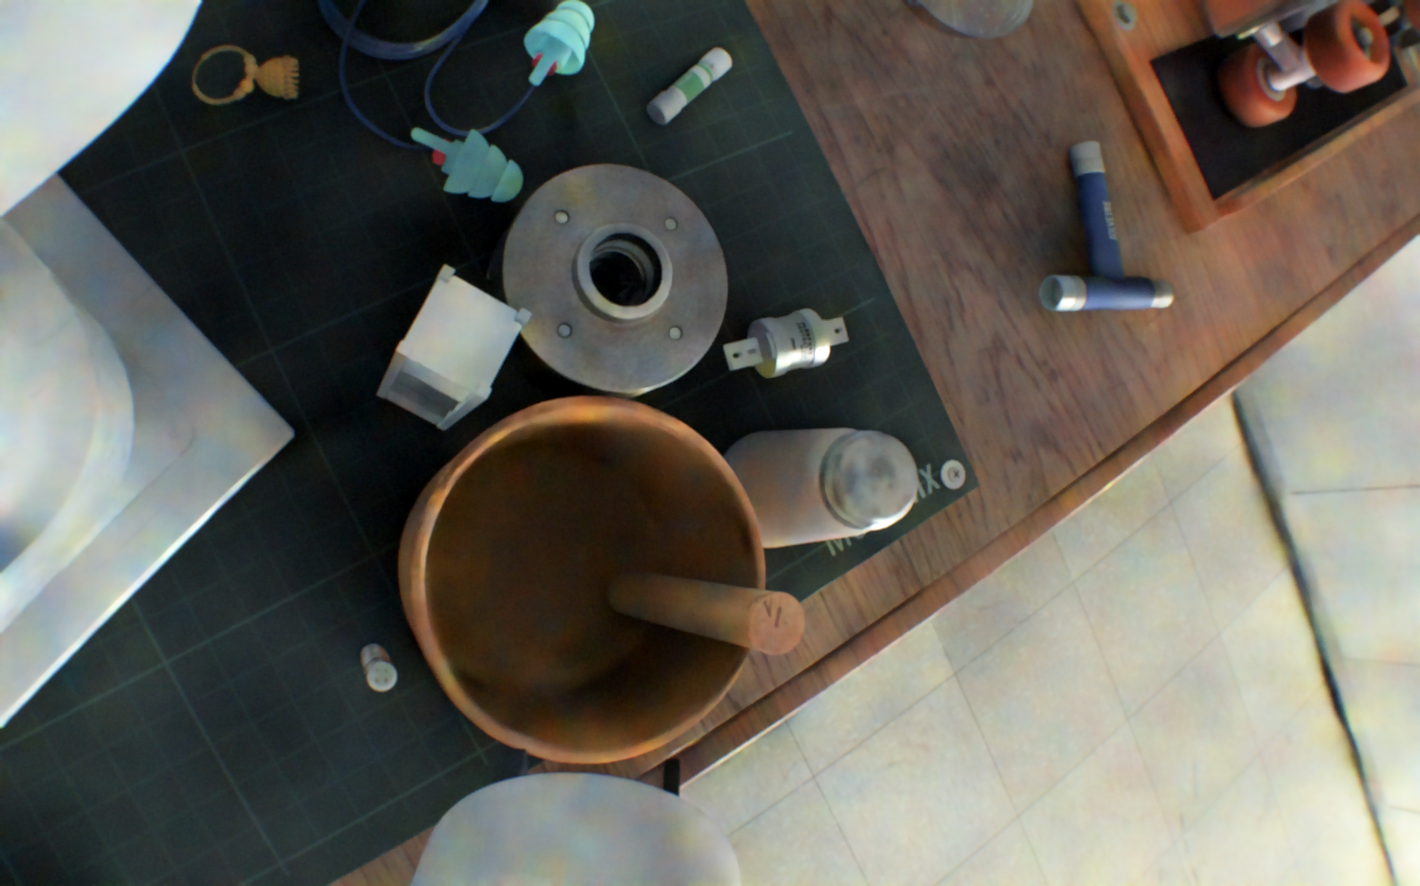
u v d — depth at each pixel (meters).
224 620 0.389
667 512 0.425
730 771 1.424
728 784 1.420
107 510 0.362
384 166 0.432
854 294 0.513
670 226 0.421
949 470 0.521
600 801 0.207
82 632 0.358
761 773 1.441
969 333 0.541
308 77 0.423
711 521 0.388
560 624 0.433
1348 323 1.529
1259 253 0.647
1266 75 0.601
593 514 0.443
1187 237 0.619
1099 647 1.699
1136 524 1.760
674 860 0.195
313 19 0.426
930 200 0.542
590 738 0.347
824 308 0.505
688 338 0.418
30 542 0.292
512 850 0.191
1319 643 1.937
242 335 0.403
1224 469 1.867
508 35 0.460
